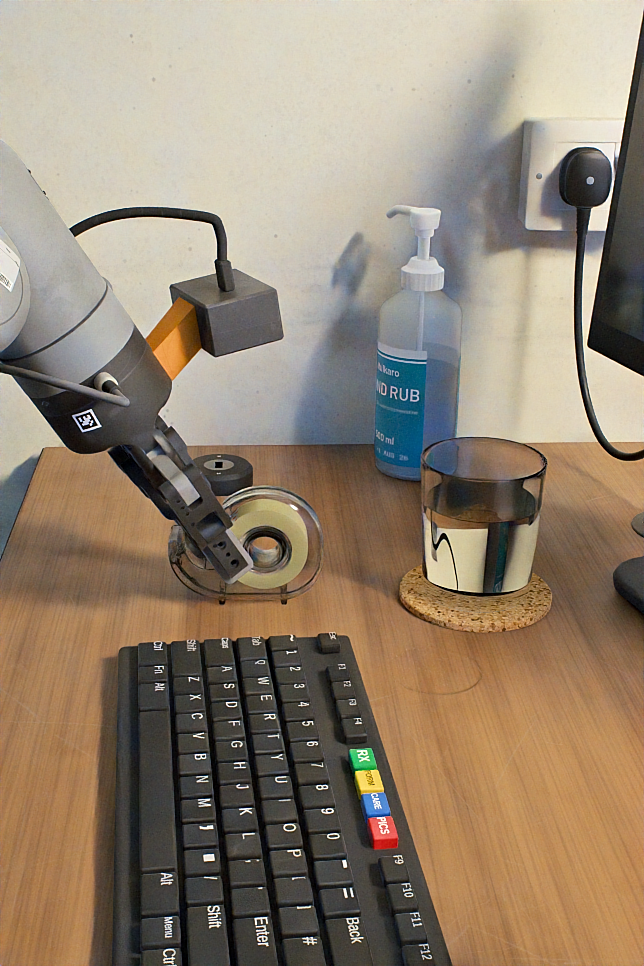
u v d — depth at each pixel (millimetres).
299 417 1138
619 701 746
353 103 1043
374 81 1037
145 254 1076
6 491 1145
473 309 1112
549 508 1006
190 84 1029
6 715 723
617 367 1140
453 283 1102
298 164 1058
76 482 1041
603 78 1048
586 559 922
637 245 928
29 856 611
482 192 1076
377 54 1030
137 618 830
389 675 769
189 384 1120
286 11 1014
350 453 1111
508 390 1141
